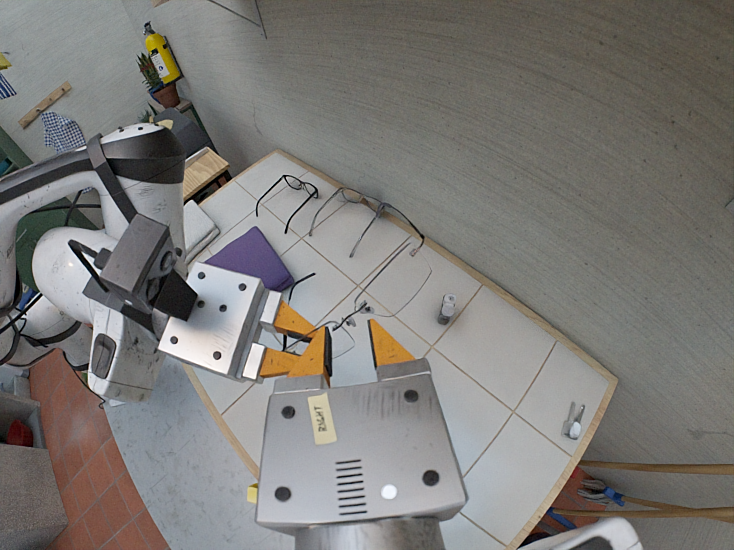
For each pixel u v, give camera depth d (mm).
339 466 87
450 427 433
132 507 864
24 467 705
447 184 484
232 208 764
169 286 152
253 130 972
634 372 383
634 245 271
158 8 722
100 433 1075
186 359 160
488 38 241
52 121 1130
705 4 65
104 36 1081
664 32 105
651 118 168
